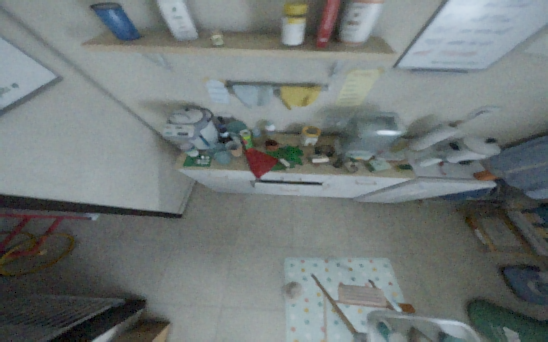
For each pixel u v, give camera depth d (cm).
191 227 148.8
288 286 121.0
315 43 48.1
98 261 132.2
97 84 76.7
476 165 94.9
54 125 63.2
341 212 158.8
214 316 113.6
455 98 75.0
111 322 92.3
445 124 81.4
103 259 133.0
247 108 88.0
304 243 142.0
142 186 107.4
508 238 135.9
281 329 110.2
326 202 164.7
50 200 63.0
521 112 81.6
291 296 116.2
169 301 118.0
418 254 138.0
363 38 45.0
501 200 158.6
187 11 42.9
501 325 98.7
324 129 103.8
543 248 136.0
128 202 97.9
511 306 118.7
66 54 63.0
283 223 151.9
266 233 146.5
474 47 53.4
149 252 136.4
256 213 157.2
